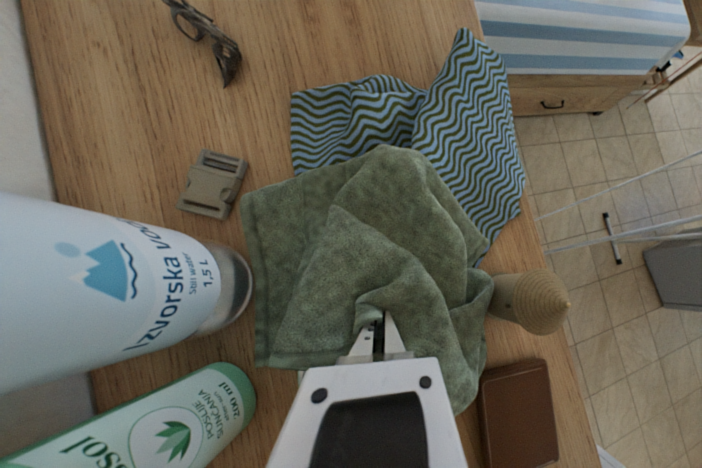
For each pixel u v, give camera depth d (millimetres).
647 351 1406
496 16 723
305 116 210
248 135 200
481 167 238
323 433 57
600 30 865
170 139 185
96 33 179
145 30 188
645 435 1331
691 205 1675
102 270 90
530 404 225
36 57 168
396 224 189
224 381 160
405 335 162
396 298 158
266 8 216
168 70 189
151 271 108
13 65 161
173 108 188
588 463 255
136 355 120
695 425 1446
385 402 69
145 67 185
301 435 69
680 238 831
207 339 177
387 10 250
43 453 83
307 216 195
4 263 67
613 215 1454
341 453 54
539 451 222
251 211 182
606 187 1464
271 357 140
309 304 149
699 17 1070
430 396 88
